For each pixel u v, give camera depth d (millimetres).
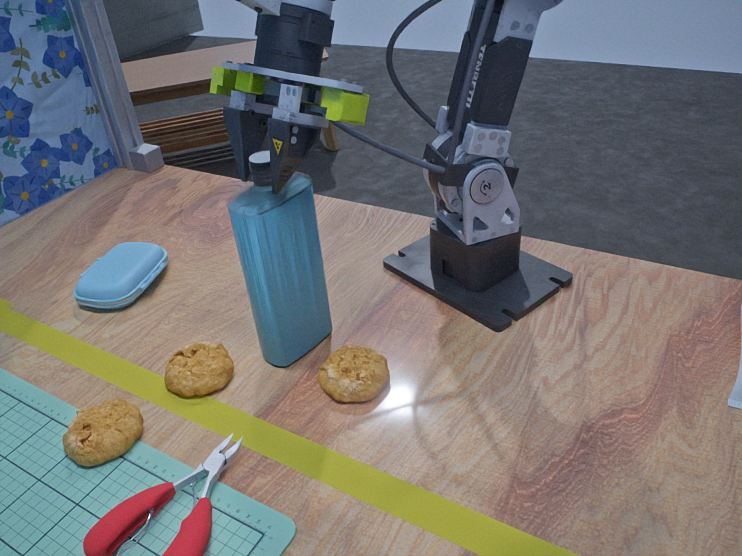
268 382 577
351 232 799
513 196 610
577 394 532
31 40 873
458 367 573
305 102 501
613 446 483
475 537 428
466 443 498
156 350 630
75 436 506
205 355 585
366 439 510
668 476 455
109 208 921
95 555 420
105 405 537
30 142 908
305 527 446
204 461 505
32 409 567
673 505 435
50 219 908
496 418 517
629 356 565
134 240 831
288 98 464
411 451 496
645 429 494
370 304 666
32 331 675
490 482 465
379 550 426
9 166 889
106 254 743
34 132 910
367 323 639
